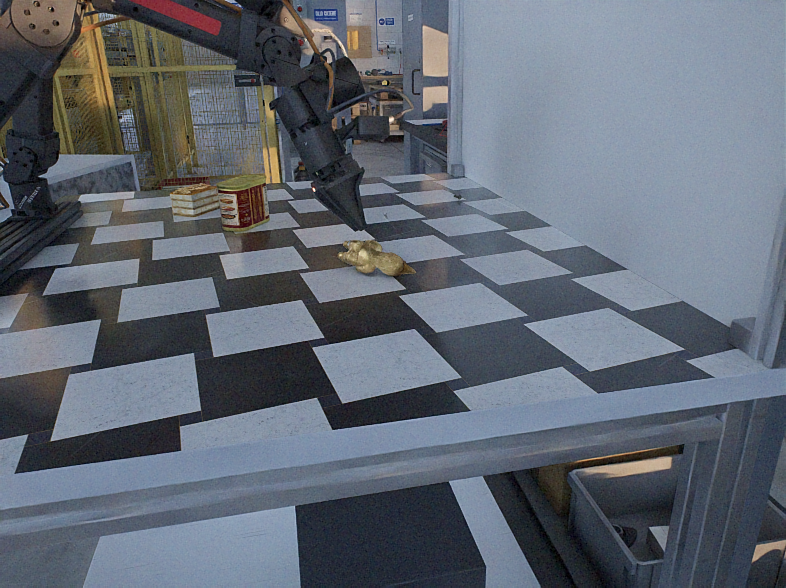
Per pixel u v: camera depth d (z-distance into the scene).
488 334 0.644
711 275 0.667
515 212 1.143
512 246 0.940
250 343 0.636
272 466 0.484
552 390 0.534
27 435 0.486
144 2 0.669
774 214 0.575
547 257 0.885
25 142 1.002
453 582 0.868
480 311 0.703
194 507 0.495
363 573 0.865
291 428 0.488
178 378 0.569
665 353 0.595
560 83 0.969
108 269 0.877
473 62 1.362
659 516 1.513
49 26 0.632
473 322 0.674
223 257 0.919
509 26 1.146
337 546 0.914
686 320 0.667
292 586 1.113
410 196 1.295
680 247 0.715
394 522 0.958
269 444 0.477
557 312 0.695
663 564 0.710
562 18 0.943
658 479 1.495
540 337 0.635
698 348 0.604
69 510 0.472
